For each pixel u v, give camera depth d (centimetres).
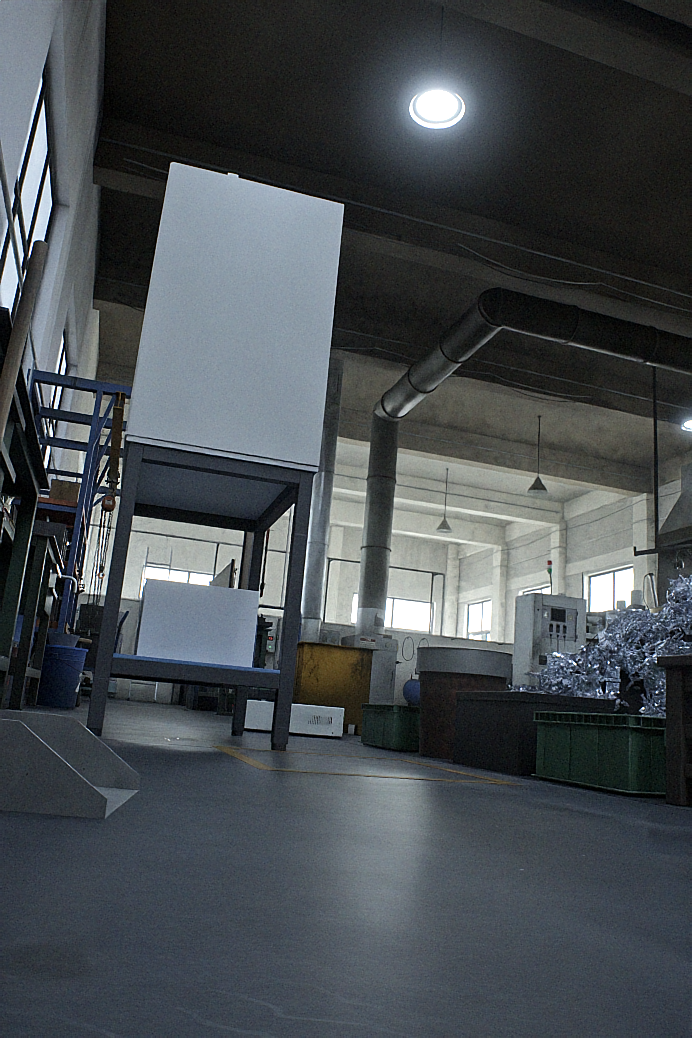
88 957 37.7
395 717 298.8
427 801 125.2
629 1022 34.8
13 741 80.3
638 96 756.6
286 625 240.4
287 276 262.7
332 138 856.5
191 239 255.4
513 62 731.8
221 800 104.2
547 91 762.8
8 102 395.1
